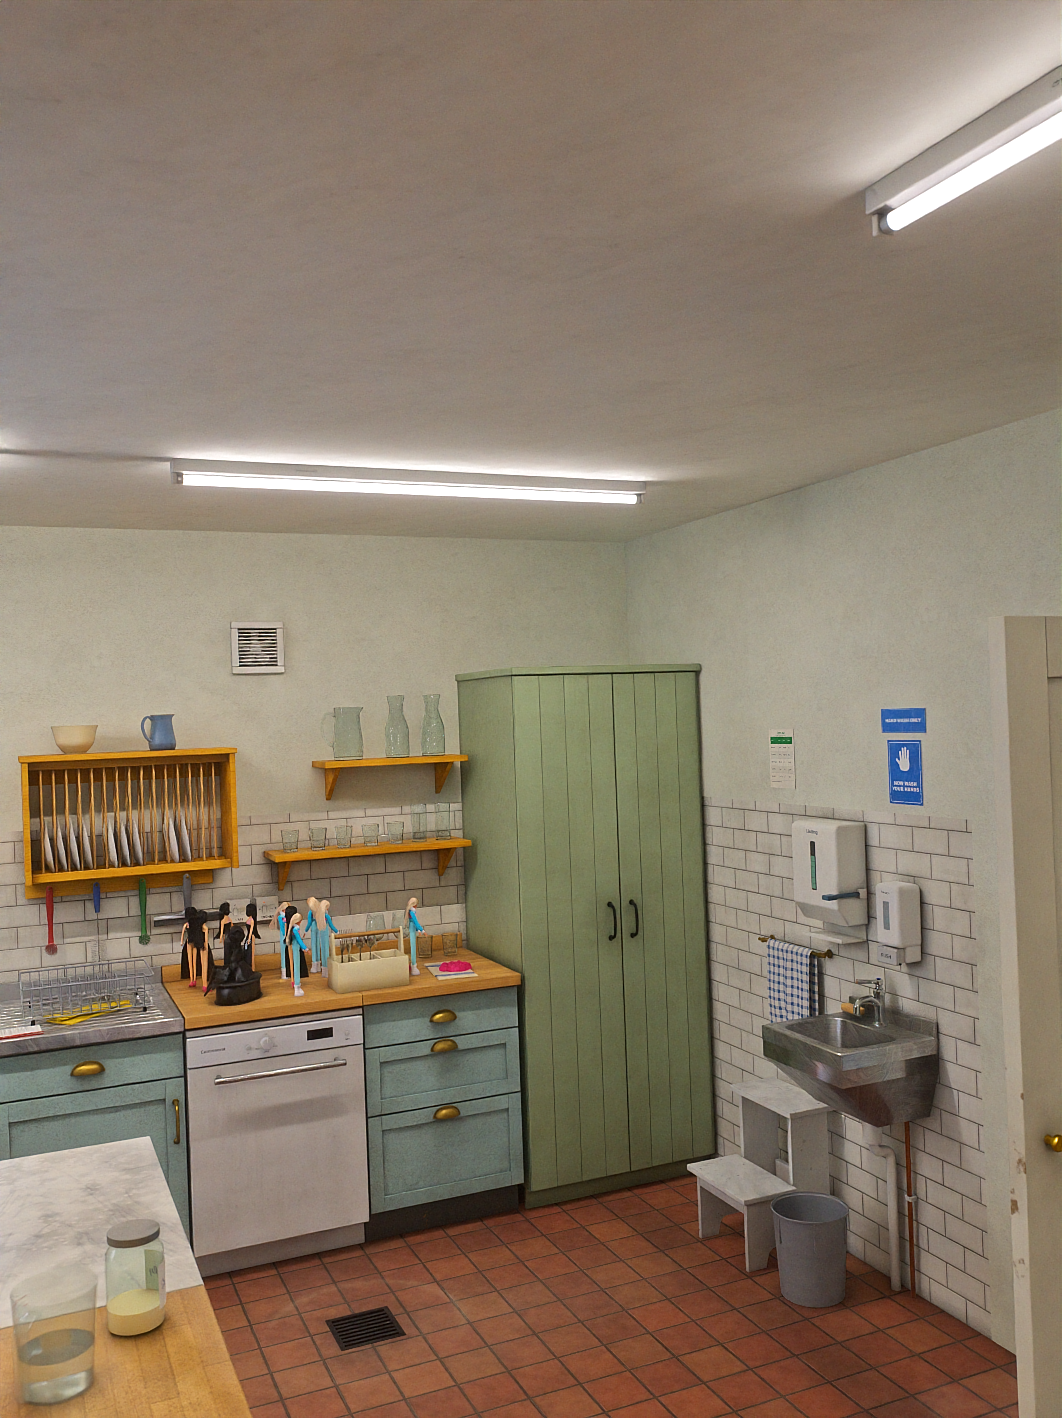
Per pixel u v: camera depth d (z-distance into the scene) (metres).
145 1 1.243
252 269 1.985
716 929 4.752
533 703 4.498
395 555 4.920
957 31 1.355
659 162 1.652
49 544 4.394
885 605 3.788
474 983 4.355
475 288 2.111
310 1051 4.128
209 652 4.615
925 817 3.653
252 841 4.666
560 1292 3.852
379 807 4.872
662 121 1.537
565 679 4.553
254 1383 3.386
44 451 3.215
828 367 2.688
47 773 4.365
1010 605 3.320
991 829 3.410
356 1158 4.181
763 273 2.090
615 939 4.615
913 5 1.301
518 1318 3.696
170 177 1.643
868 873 3.903
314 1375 3.416
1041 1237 2.297
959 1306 3.586
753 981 4.527
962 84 1.472
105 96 1.427
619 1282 3.905
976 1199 3.508
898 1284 3.783
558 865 4.526
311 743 4.766
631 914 4.645
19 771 4.338
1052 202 1.834
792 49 1.379
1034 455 3.227
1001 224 1.912
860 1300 3.729
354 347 2.419
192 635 4.591
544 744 4.512
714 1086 4.802
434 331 2.337
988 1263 3.473
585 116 1.517
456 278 2.060
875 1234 3.927
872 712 3.860
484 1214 4.459
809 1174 4.043
